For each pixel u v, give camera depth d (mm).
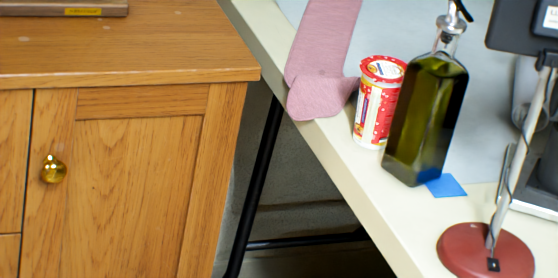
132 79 1606
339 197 2483
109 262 1789
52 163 1616
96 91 1612
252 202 2164
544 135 1748
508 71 1900
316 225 2503
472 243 1458
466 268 1420
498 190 1605
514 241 1480
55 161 1618
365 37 1914
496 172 1640
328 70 1796
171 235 1802
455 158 1652
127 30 1692
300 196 2445
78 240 1747
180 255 1821
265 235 2469
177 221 1792
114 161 1693
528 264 1446
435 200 1558
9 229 1684
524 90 1746
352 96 1747
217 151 1736
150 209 1762
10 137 1604
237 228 2207
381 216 1512
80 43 1638
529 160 1651
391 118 1611
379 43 1905
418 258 1446
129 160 1701
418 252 1457
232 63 1665
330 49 1854
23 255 1717
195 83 1660
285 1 1966
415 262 1440
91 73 1580
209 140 1721
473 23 2028
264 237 2471
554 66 1325
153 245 1801
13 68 1554
